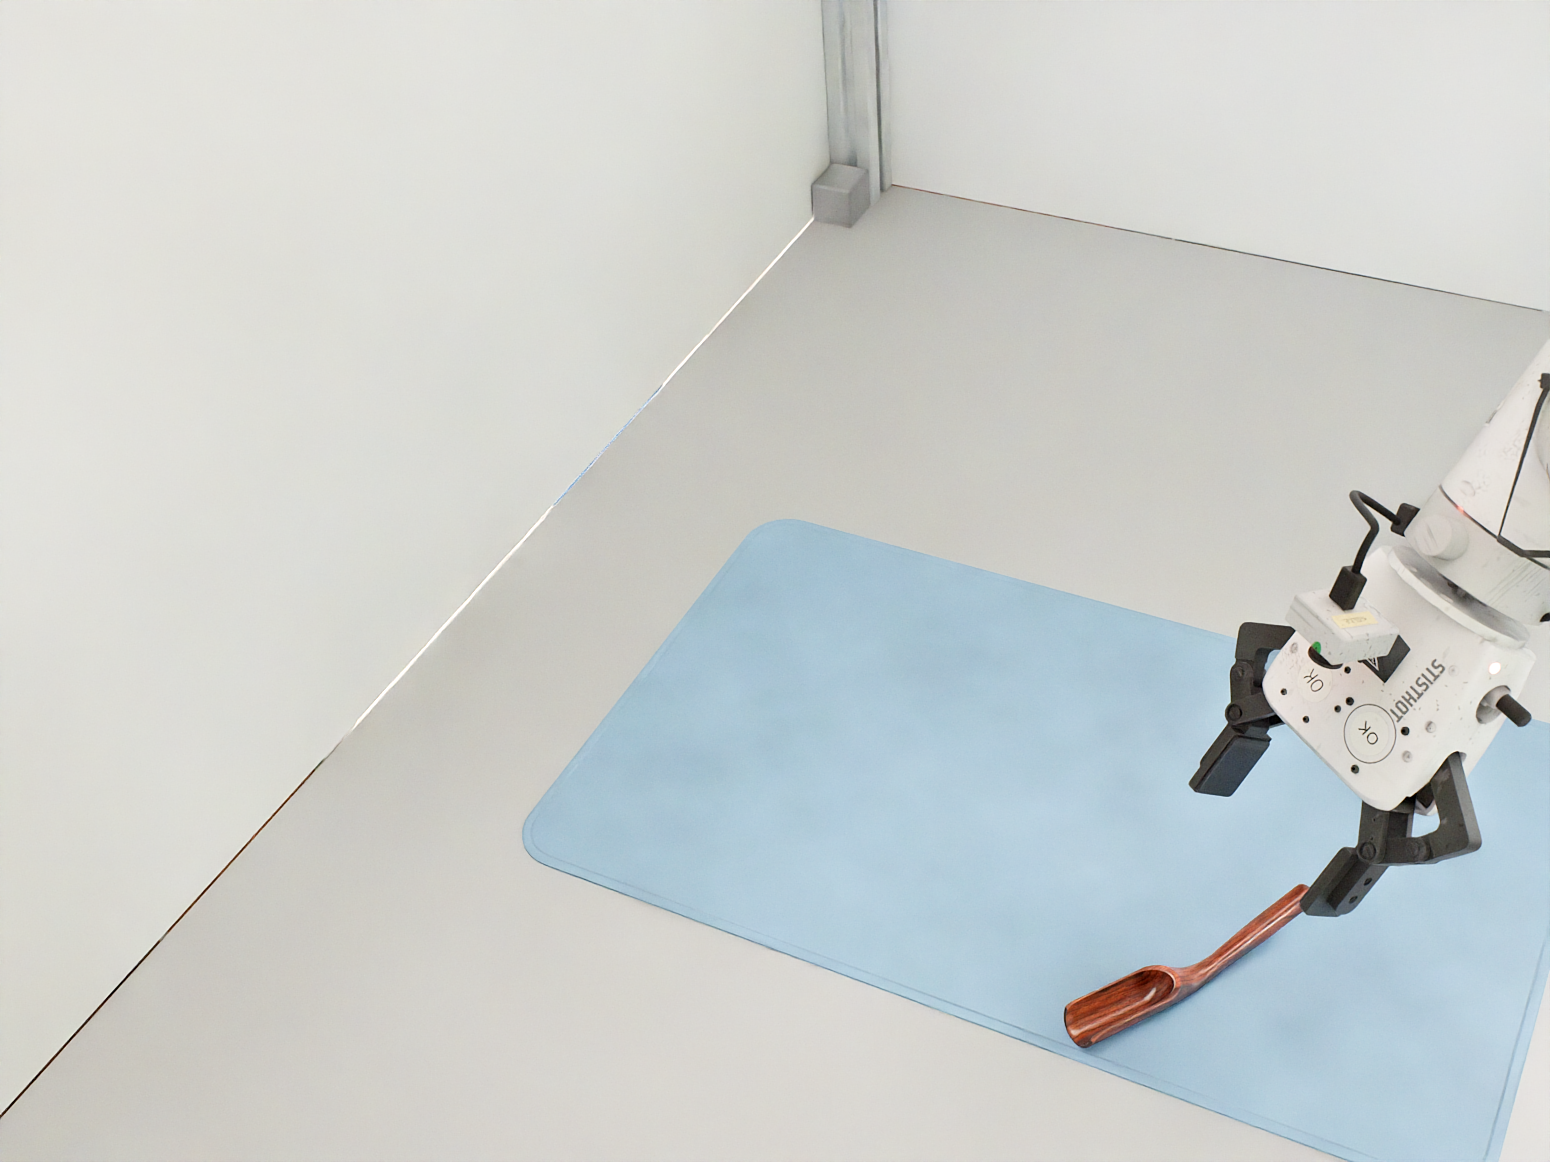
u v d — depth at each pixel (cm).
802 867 111.5
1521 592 88.4
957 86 159.8
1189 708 118.9
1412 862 91.5
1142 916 107.2
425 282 117.6
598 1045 103.5
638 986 106.2
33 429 92.3
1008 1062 100.9
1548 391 85.1
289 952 109.6
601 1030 104.2
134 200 94.4
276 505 110.3
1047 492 135.8
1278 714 97.1
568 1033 104.2
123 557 100.1
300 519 112.6
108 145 92.0
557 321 132.5
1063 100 156.0
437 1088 102.1
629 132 134.6
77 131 90.0
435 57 112.8
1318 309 150.3
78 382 94.1
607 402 141.7
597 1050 103.2
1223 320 150.0
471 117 117.5
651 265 142.3
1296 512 132.3
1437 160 144.6
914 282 157.0
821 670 123.6
